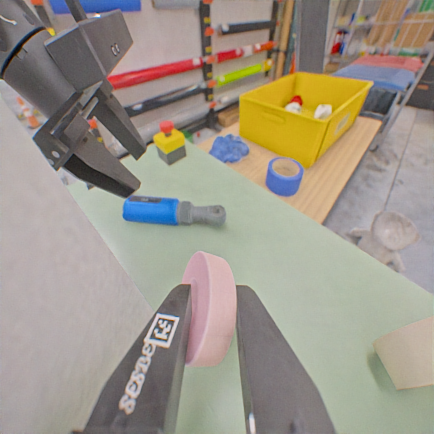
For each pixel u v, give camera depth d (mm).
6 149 69
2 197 67
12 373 67
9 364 66
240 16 2565
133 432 56
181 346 92
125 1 1460
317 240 283
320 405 68
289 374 77
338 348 191
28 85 142
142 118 2134
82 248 106
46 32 146
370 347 189
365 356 185
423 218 1425
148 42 1864
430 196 1582
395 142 2249
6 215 68
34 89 144
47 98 150
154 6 1653
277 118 553
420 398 163
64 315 91
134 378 75
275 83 765
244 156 609
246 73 2864
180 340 90
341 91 748
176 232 312
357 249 268
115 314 137
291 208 334
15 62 133
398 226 1001
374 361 182
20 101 3225
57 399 85
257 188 379
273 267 257
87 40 110
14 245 70
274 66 3435
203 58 2244
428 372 121
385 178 1787
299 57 993
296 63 1014
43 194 83
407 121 2635
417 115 2755
